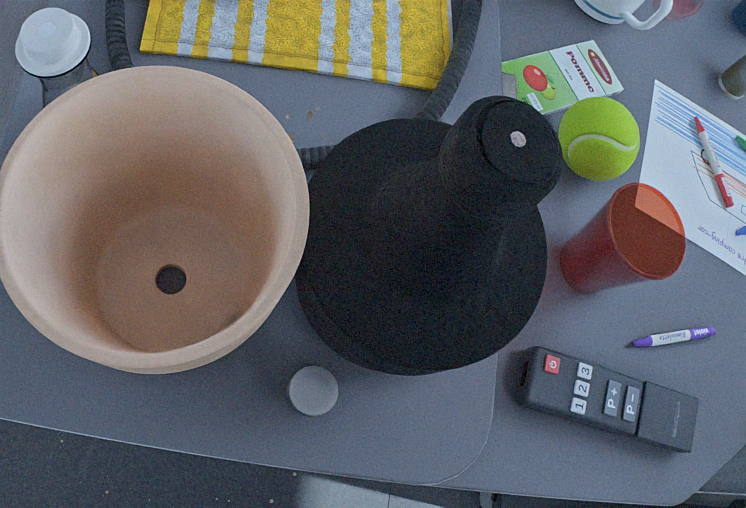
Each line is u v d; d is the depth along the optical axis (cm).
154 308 40.5
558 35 48.7
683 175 46.1
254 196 34.6
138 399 40.1
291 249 27.4
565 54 47.6
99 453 111.9
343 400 40.1
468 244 25.9
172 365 26.7
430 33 45.6
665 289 44.0
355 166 31.8
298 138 43.9
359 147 32.2
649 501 40.5
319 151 42.0
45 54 31.3
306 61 44.8
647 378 42.5
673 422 40.0
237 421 39.8
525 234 31.2
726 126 47.4
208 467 111.6
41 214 32.0
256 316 26.8
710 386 42.4
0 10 132.3
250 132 30.4
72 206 35.0
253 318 26.7
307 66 44.7
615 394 40.2
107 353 26.4
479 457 41.3
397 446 39.6
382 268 30.1
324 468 39.3
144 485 110.8
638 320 43.4
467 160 21.1
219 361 40.6
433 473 39.2
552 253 44.4
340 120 44.3
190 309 40.5
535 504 85.1
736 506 42.4
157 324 40.2
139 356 26.4
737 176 46.3
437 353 30.2
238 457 39.4
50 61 32.0
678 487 40.7
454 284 28.9
